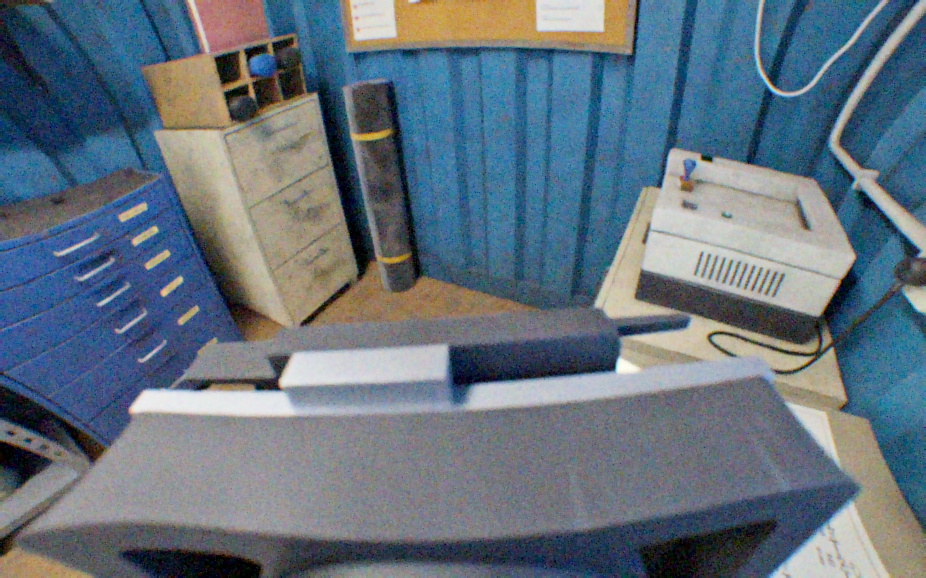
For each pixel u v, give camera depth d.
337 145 1.932
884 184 0.681
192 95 1.230
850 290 0.653
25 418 1.272
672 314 0.066
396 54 1.465
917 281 0.421
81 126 1.202
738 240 0.630
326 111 1.832
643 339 0.724
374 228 1.821
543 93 1.325
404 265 1.958
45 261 0.932
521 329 0.058
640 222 1.057
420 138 1.681
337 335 0.060
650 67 1.076
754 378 0.050
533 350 0.057
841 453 0.468
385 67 1.503
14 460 1.180
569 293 1.746
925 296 0.419
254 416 0.052
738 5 0.867
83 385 1.081
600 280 1.656
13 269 0.888
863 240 0.648
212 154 1.285
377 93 1.449
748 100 0.988
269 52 1.259
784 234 0.595
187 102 1.269
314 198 1.684
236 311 1.990
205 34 1.107
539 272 1.803
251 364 0.062
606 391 0.053
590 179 1.424
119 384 1.188
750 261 0.638
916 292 0.432
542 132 1.415
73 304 1.012
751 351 0.675
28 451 1.202
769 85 0.884
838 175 0.812
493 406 0.052
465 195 1.737
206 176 1.394
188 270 1.366
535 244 1.727
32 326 0.942
